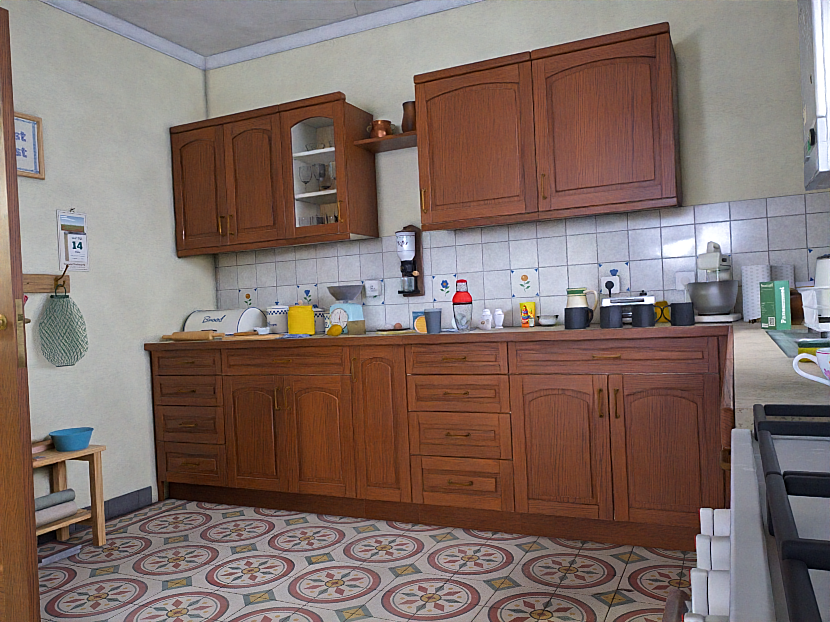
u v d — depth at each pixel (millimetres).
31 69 3273
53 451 3077
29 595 2152
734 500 439
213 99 4349
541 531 2974
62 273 3381
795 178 2973
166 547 3071
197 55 4245
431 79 3321
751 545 359
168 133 4062
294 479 3443
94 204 3568
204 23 3813
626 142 2948
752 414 676
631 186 2953
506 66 3166
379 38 3827
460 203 3295
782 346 1379
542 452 2892
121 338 3690
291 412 3440
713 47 3097
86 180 3529
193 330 4016
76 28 3511
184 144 4019
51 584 2696
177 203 4055
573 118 3043
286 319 4035
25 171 3216
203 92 4349
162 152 4013
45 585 2688
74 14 3498
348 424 3297
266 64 4164
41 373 3257
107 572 2797
